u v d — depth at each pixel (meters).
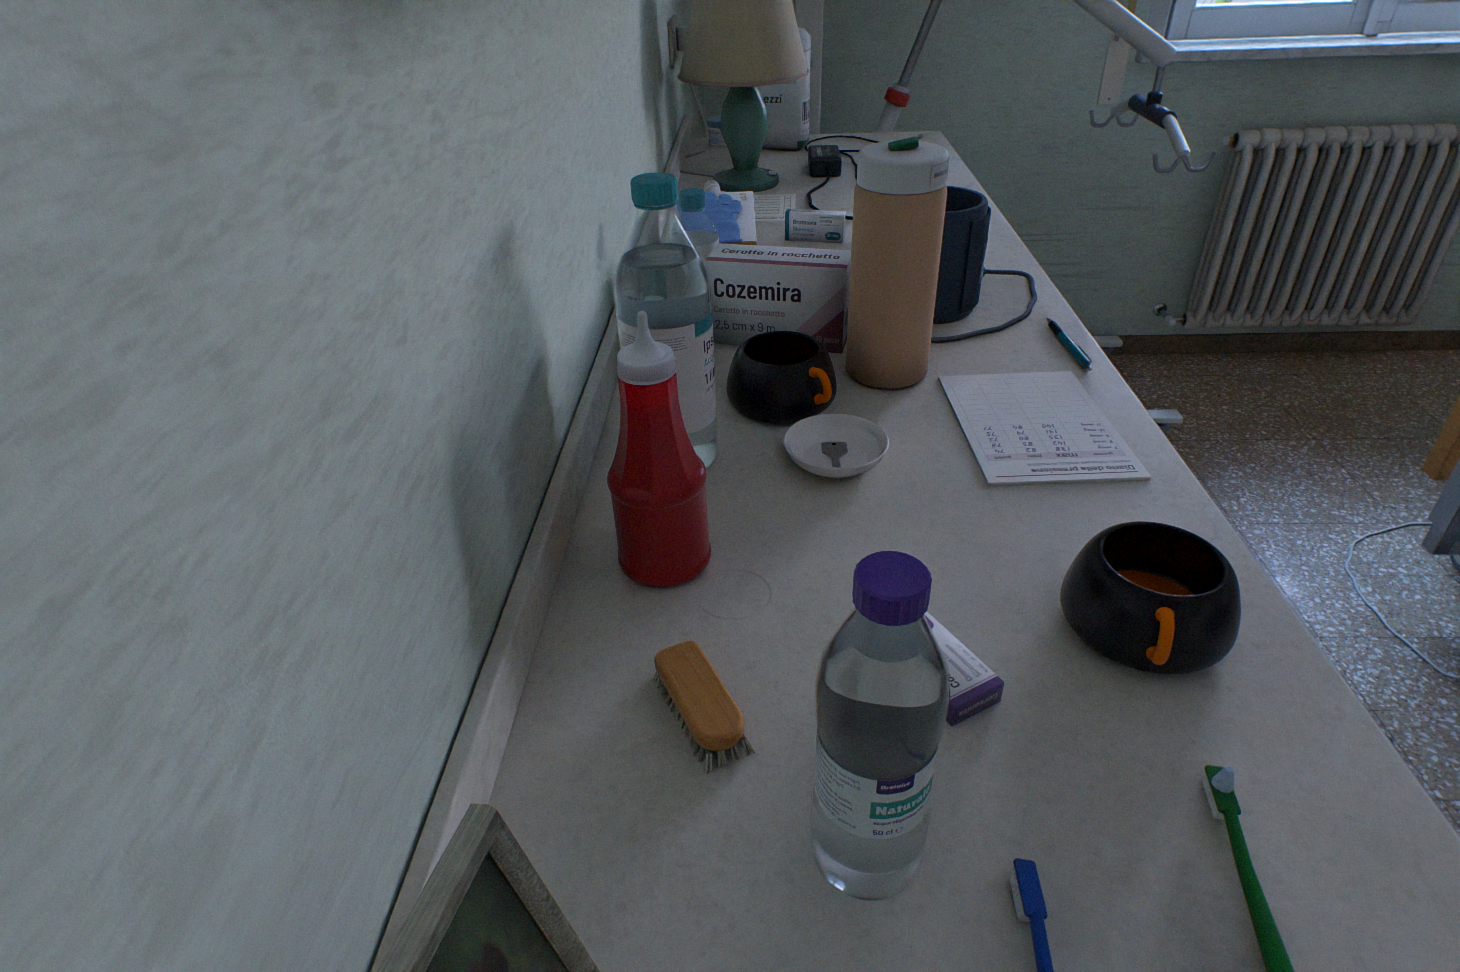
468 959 0.337
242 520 0.306
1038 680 0.589
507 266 0.619
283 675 0.331
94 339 0.240
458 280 0.521
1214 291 2.747
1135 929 0.447
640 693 0.592
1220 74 2.446
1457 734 1.610
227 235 0.299
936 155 0.813
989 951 0.440
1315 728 0.547
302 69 0.348
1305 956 0.433
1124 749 0.539
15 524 0.214
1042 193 2.654
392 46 0.432
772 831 0.501
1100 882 0.468
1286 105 2.485
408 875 0.433
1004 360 0.985
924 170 0.805
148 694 0.259
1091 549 0.609
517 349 0.643
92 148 0.240
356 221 0.393
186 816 0.276
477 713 0.518
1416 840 0.482
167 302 0.269
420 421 0.463
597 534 0.742
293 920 0.337
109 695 0.244
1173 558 0.639
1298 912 0.451
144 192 0.259
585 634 0.642
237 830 0.302
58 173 0.228
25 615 0.217
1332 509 2.190
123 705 0.249
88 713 0.237
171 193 0.271
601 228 0.969
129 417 0.253
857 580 0.366
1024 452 0.818
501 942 0.356
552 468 0.743
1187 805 0.505
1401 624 1.849
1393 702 1.677
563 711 0.581
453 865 0.331
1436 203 2.512
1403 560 2.019
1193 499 0.753
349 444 0.385
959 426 0.869
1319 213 2.595
